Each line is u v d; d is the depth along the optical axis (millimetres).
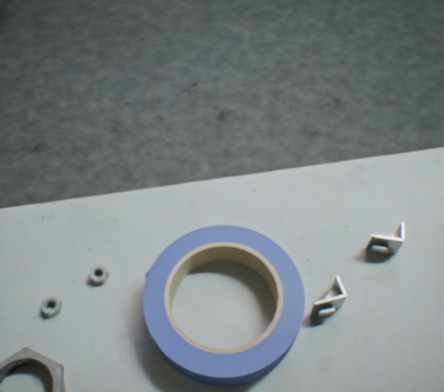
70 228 398
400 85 1217
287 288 338
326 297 348
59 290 367
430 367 331
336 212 402
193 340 319
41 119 1172
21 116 1179
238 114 1170
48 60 1293
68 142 1129
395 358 334
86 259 381
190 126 1151
